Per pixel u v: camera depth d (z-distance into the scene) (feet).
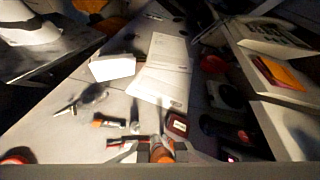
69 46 1.374
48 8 3.638
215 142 0.831
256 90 0.578
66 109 0.700
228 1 2.593
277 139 0.427
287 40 0.800
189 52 1.640
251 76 0.638
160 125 0.809
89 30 1.704
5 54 1.084
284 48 0.739
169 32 1.929
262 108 0.518
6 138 0.563
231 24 1.030
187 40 1.901
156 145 0.250
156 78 1.106
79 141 0.629
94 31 1.721
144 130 0.758
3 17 0.891
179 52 1.550
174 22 2.327
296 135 0.448
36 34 1.172
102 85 0.917
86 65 0.997
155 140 0.286
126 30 1.593
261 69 0.644
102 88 0.886
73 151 0.595
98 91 0.860
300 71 0.822
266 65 0.641
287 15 1.045
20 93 2.392
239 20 1.049
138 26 1.775
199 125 0.887
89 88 0.858
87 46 1.533
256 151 0.865
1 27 0.969
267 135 0.458
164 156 0.185
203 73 1.379
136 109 0.843
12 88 2.417
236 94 1.111
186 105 0.975
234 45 0.885
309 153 0.406
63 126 0.656
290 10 1.042
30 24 1.056
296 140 0.431
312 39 0.919
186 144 0.236
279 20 0.972
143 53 1.334
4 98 2.258
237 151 0.724
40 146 0.575
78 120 0.696
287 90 0.581
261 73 0.634
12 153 0.534
